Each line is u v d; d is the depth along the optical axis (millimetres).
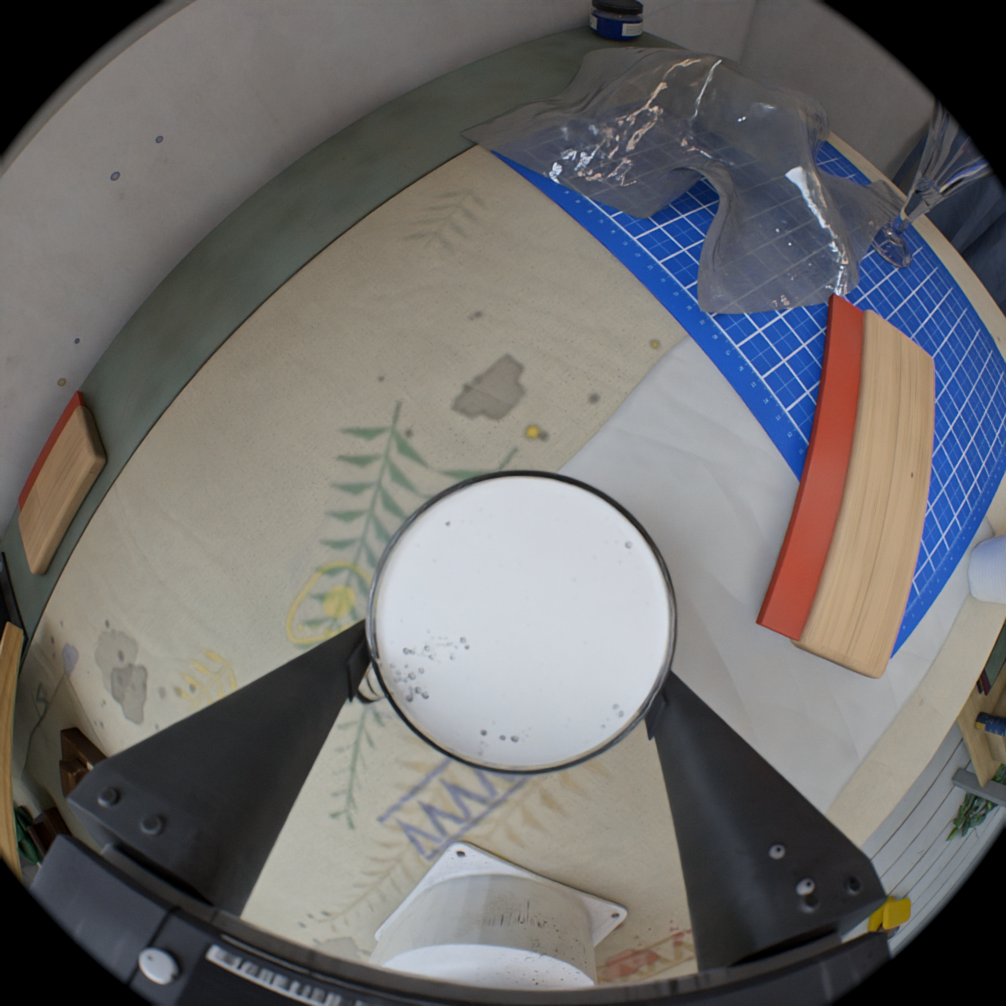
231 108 240
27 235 170
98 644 269
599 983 192
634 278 266
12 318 208
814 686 216
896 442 205
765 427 240
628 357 258
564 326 265
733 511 238
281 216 313
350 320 281
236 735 76
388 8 230
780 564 214
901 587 193
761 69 540
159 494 279
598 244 272
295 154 337
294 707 91
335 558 257
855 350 223
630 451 249
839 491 213
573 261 272
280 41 206
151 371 303
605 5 271
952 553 210
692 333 253
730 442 244
